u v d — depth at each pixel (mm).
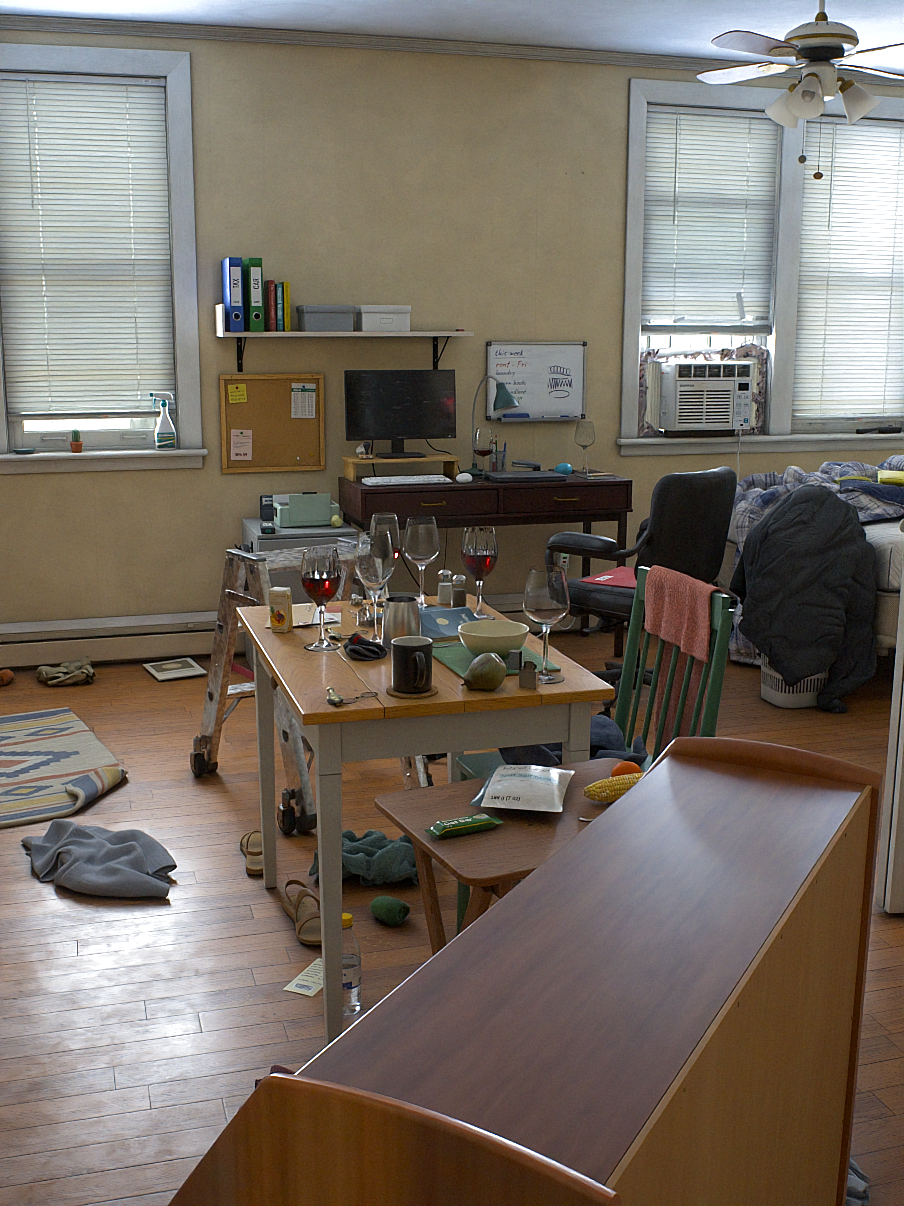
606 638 6056
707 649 2760
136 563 5537
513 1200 694
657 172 5870
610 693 2520
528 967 933
